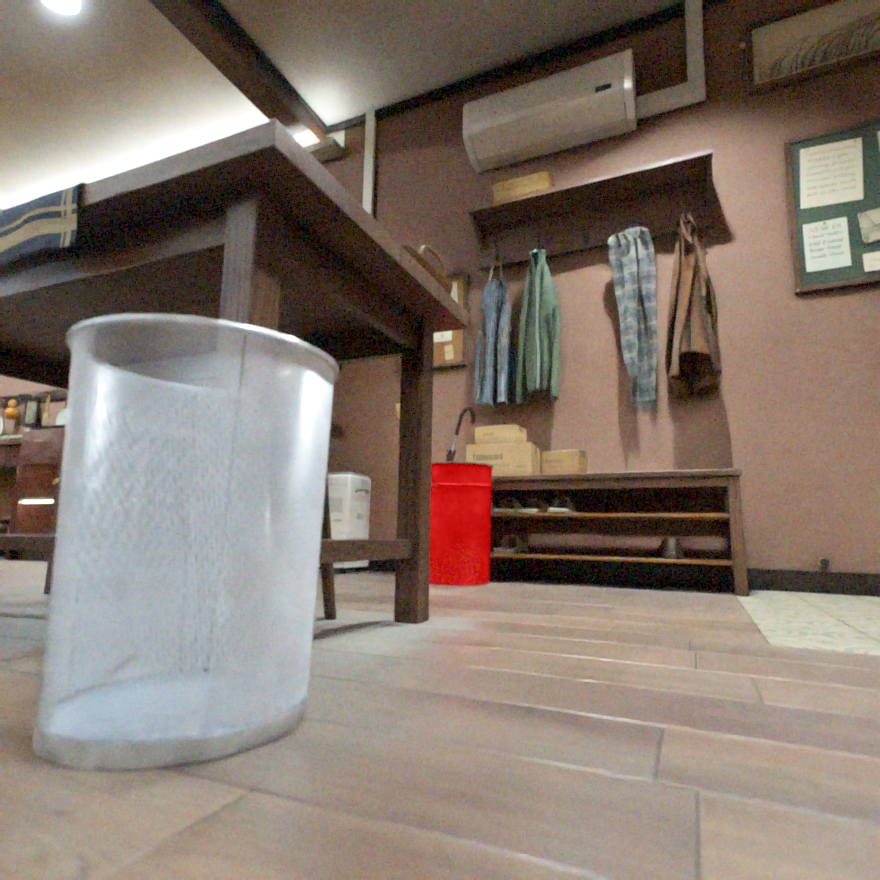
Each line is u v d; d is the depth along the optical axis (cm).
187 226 91.0
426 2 279.2
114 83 333.8
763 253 248.3
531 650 96.5
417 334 133.7
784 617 147.6
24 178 425.4
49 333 150.8
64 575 50.9
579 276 280.7
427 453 131.5
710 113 267.1
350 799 41.6
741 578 200.8
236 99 342.5
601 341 271.1
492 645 100.3
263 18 289.7
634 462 256.3
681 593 206.5
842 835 38.4
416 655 90.8
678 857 35.2
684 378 245.5
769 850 36.2
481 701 66.4
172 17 276.2
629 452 257.8
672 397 254.0
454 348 301.3
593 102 271.8
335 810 40.2
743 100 262.0
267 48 306.9
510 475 240.6
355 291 109.6
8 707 62.9
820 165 243.7
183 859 34.0
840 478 224.3
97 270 98.6
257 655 51.7
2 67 326.1
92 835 36.6
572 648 99.0
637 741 54.6
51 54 315.9
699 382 242.3
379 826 37.8
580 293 279.1
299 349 57.5
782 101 255.1
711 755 51.5
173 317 50.7
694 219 251.8
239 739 49.8
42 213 93.1
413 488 127.8
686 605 168.7
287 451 55.5
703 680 78.9
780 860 35.2
